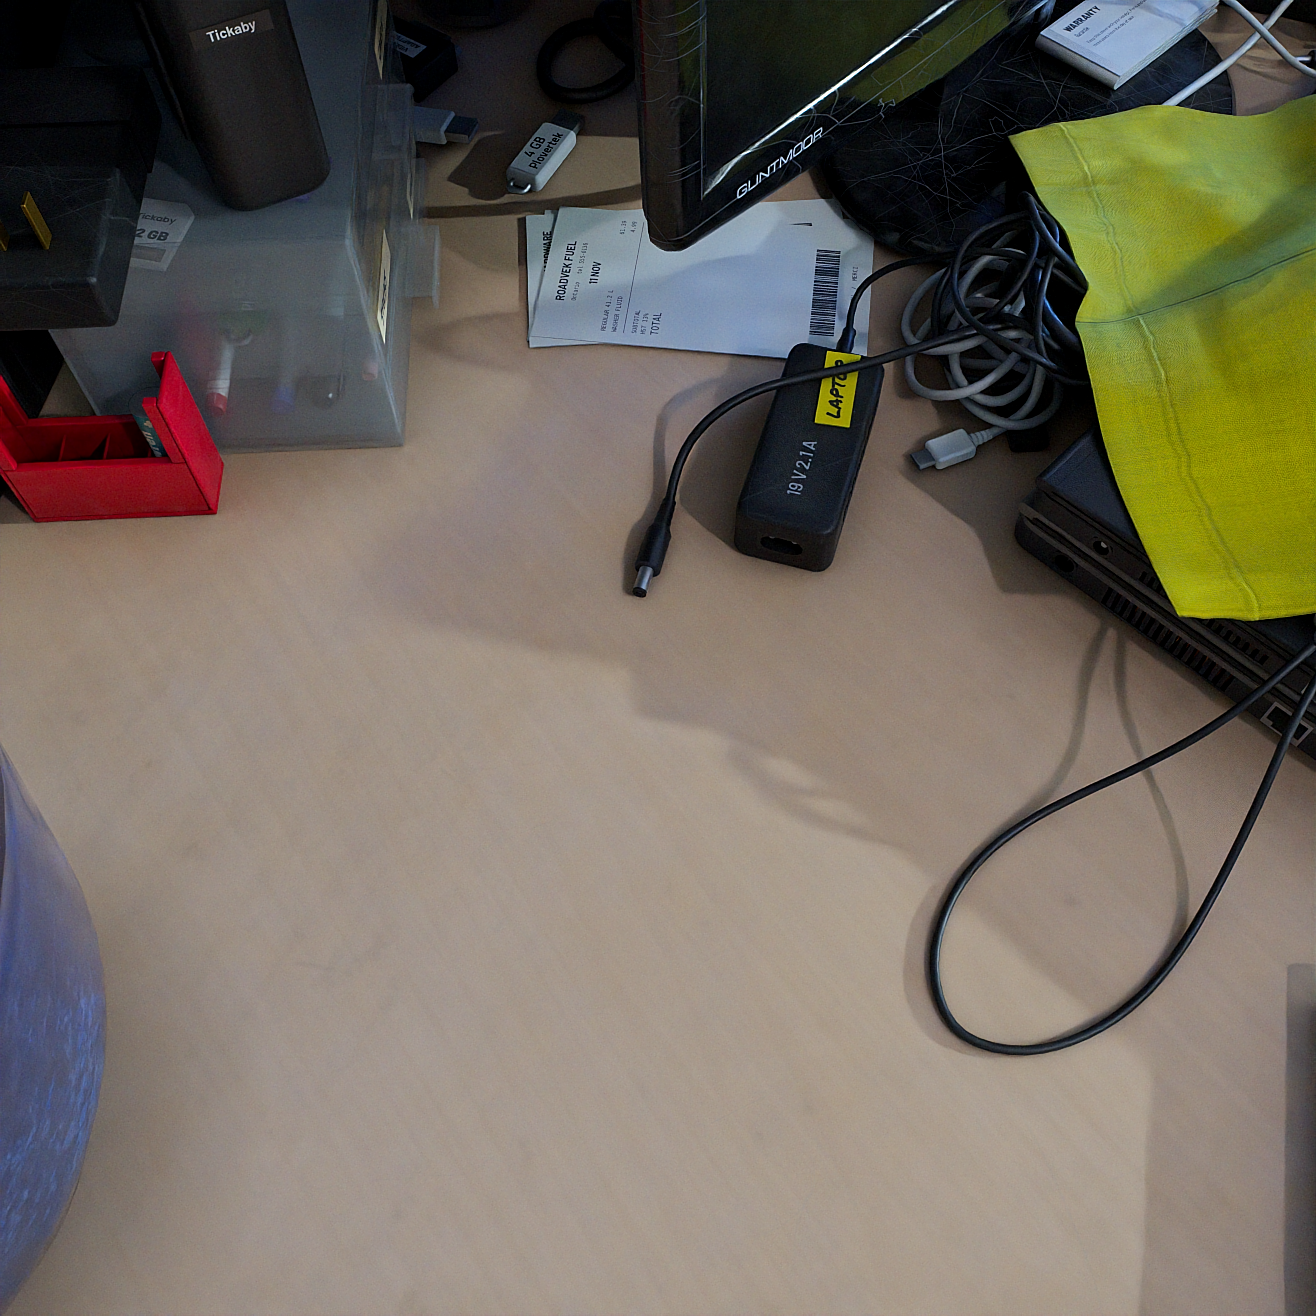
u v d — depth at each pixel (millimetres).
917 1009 410
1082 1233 378
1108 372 465
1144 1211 381
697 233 454
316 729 461
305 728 462
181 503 500
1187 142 568
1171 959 414
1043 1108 395
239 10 380
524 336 552
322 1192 386
